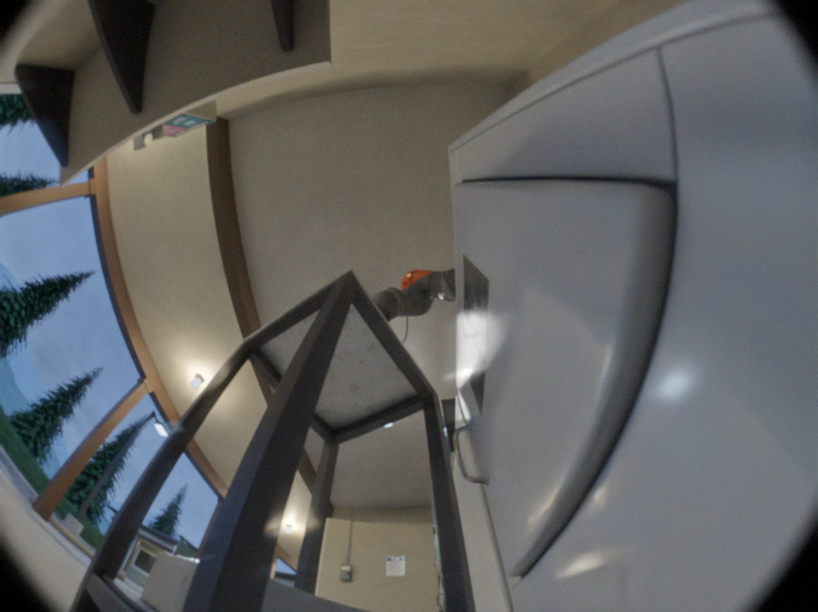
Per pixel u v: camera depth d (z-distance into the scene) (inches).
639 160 4.45
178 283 93.57
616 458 5.58
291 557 182.73
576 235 6.45
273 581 6.75
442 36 44.03
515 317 11.51
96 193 70.65
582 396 6.45
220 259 91.25
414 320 100.57
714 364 2.94
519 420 11.20
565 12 28.55
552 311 8.20
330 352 16.70
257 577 4.62
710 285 3.09
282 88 62.19
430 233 90.77
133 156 74.54
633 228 4.34
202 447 125.95
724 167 2.32
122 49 13.22
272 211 86.72
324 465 30.99
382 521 132.72
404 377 33.78
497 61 55.60
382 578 97.87
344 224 89.12
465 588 12.15
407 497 137.90
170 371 107.83
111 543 6.07
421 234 90.82
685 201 3.44
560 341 7.75
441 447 25.37
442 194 86.72
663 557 2.65
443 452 24.75
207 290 94.95
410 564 105.44
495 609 13.32
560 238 7.29
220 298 96.17
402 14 35.15
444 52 52.01
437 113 77.99
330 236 90.24
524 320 10.55
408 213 88.52
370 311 29.28
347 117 77.75
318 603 7.31
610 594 3.65
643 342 4.85
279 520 6.81
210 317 98.68
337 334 18.87
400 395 34.70
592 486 6.80
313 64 20.92
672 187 4.26
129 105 18.29
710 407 2.88
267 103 70.77
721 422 2.53
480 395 18.36
